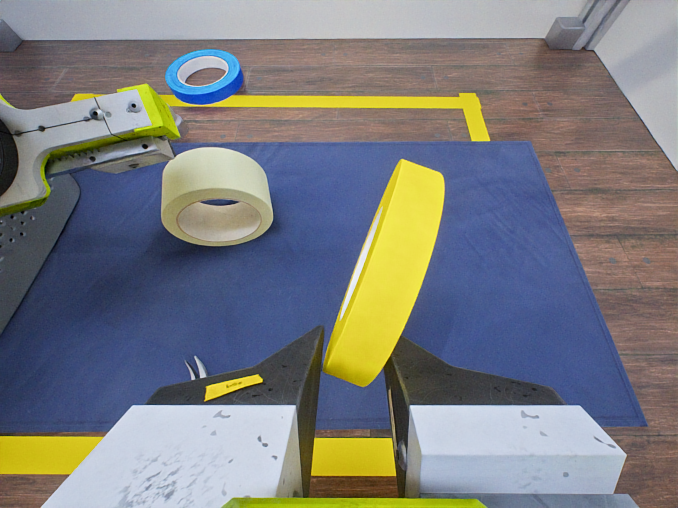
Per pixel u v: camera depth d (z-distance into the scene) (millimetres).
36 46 522
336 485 238
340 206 362
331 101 454
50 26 511
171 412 62
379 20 507
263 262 327
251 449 54
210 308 303
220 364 278
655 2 415
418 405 66
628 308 305
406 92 464
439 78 481
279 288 313
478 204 364
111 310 302
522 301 307
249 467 50
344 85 472
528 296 309
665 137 403
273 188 375
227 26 513
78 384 270
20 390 268
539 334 291
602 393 267
